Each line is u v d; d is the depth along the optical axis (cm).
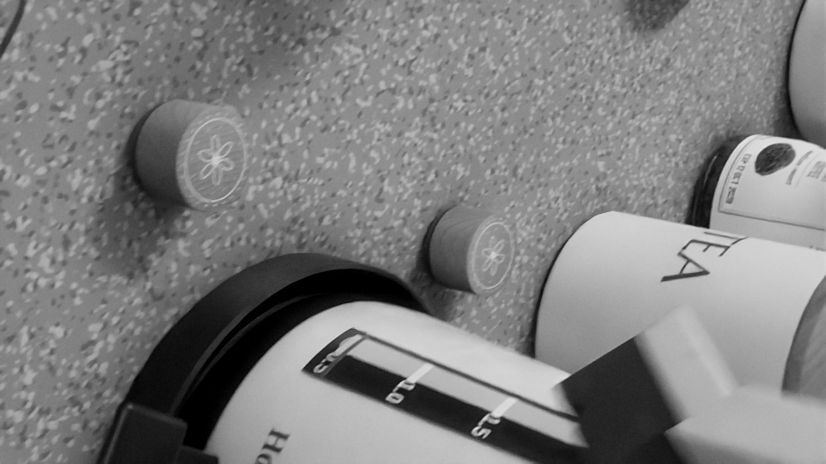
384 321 56.6
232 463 53.0
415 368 53.4
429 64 65.1
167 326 56.1
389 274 61.7
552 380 53.4
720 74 84.3
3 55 48.9
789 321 67.1
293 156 59.7
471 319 70.4
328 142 61.1
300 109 59.6
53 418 52.8
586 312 72.5
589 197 76.3
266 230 59.2
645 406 14.7
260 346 55.7
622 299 71.7
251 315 56.4
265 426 53.1
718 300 69.2
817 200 80.3
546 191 73.3
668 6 79.0
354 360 54.1
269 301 57.0
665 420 14.4
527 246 72.9
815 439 13.1
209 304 56.5
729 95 85.5
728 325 68.5
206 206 53.2
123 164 53.3
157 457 51.0
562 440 49.7
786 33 89.4
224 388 54.8
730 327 68.4
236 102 56.9
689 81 81.9
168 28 53.9
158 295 55.5
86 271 52.9
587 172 75.8
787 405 13.6
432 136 66.1
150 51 53.4
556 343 73.4
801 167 81.8
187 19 54.5
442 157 66.8
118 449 49.7
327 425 52.3
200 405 54.8
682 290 70.3
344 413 52.4
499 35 68.5
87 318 53.2
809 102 89.9
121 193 53.5
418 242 66.5
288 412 53.1
